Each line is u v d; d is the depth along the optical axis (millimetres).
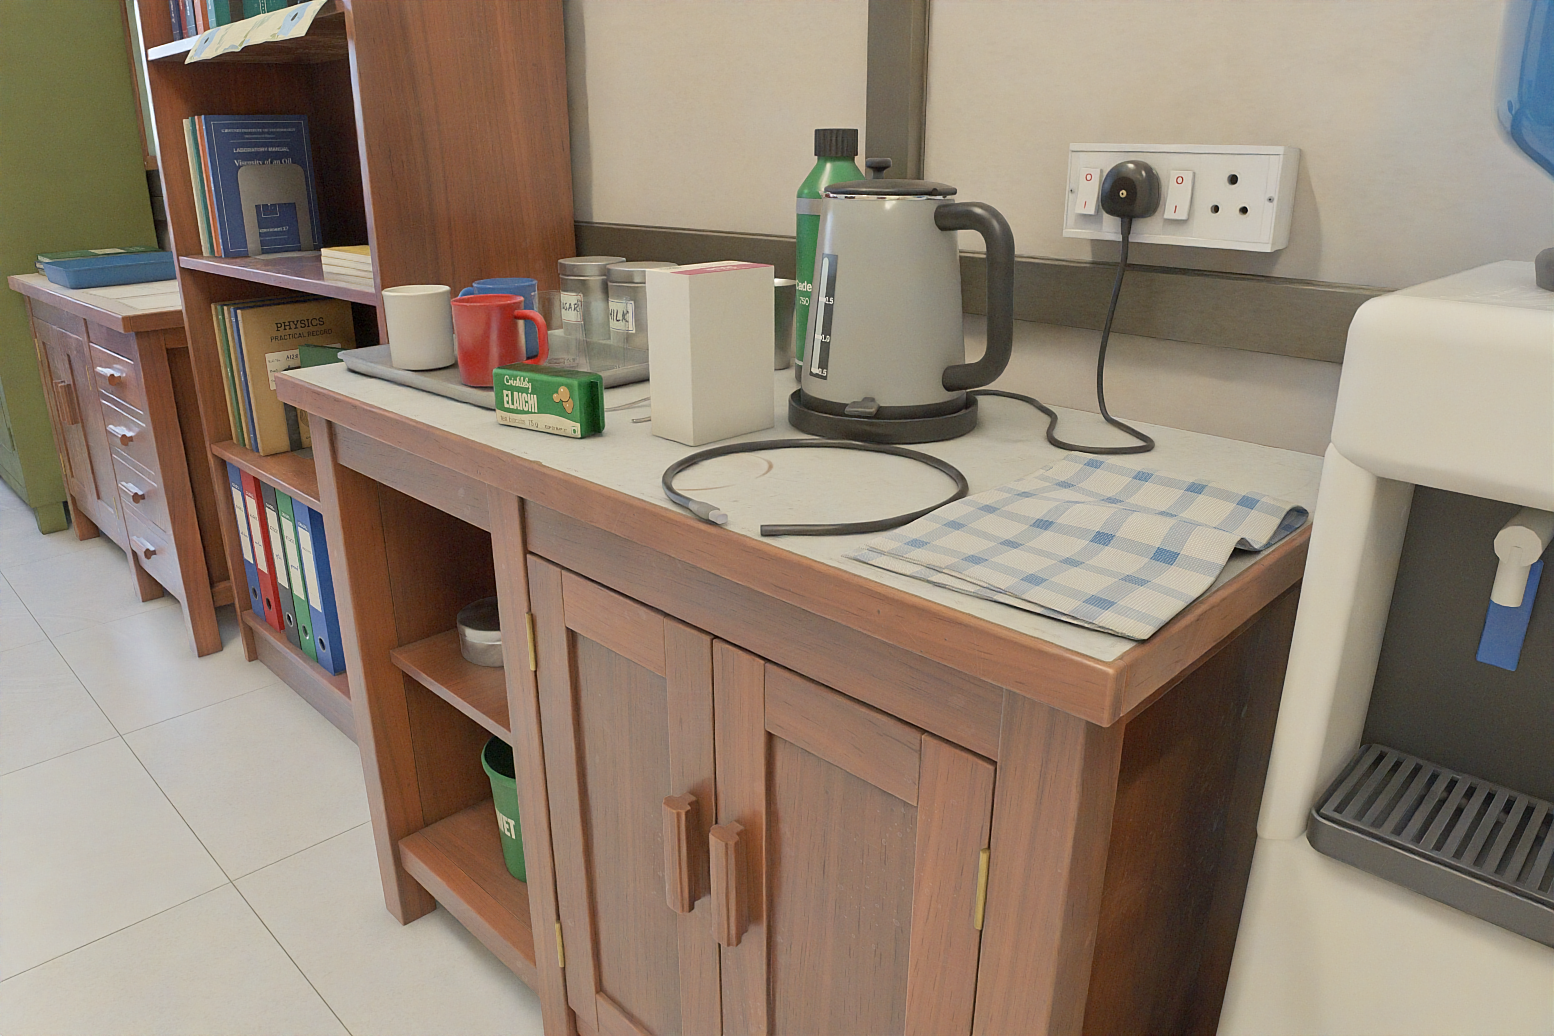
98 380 2380
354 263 1506
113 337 2209
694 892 912
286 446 2049
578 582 936
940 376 947
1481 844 588
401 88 1357
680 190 1465
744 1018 917
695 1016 977
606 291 1431
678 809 869
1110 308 995
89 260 2662
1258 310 932
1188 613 603
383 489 1325
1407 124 833
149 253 2760
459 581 1437
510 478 921
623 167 1540
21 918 1499
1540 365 496
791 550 699
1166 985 966
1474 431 523
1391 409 549
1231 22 909
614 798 997
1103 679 542
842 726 735
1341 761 679
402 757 1436
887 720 703
